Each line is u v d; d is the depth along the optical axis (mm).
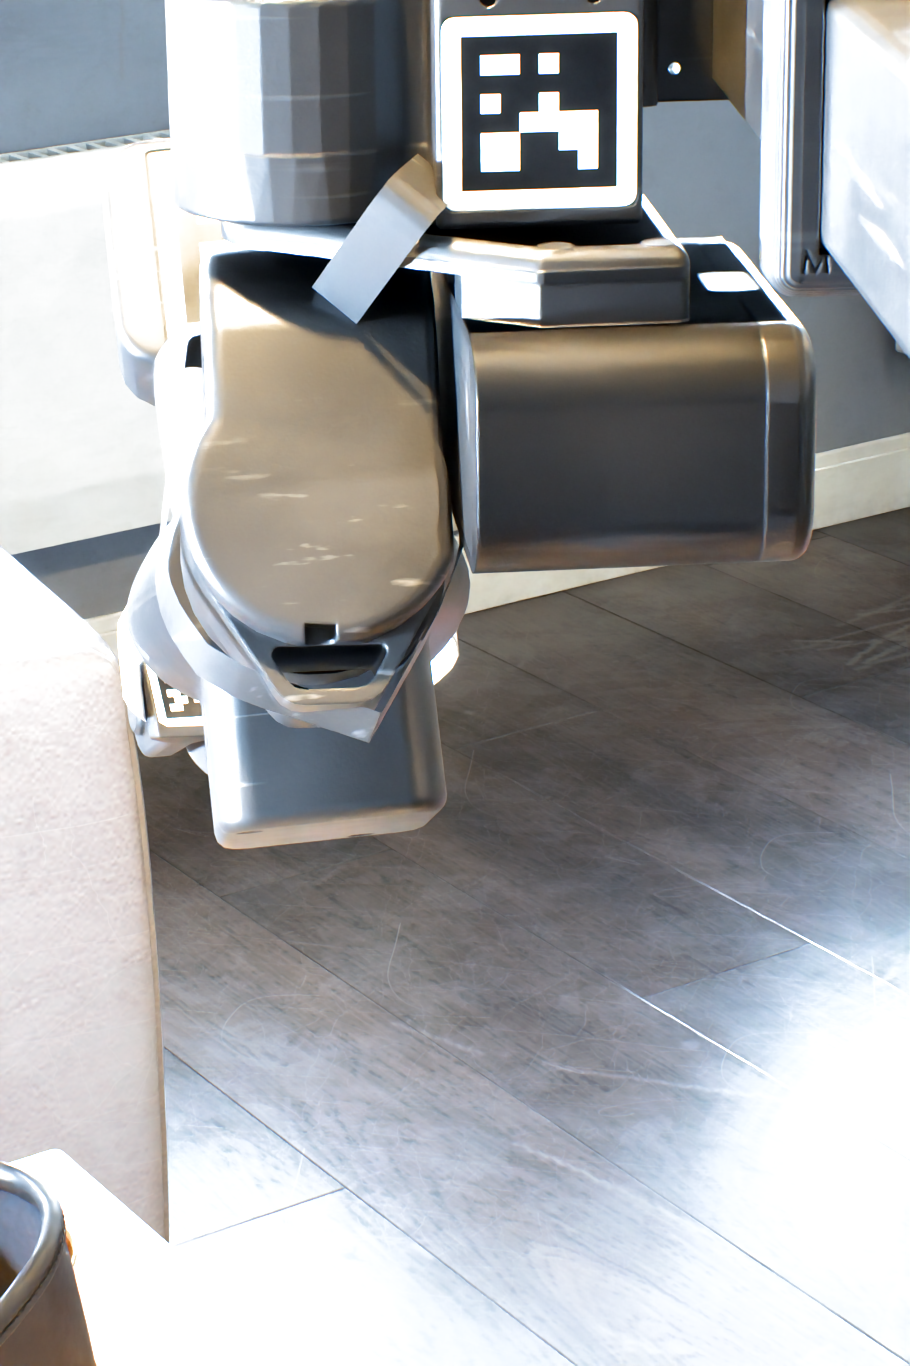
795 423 486
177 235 613
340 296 513
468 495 501
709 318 494
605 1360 2241
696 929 2894
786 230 424
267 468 511
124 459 3316
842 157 406
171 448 550
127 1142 1597
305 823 571
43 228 3202
